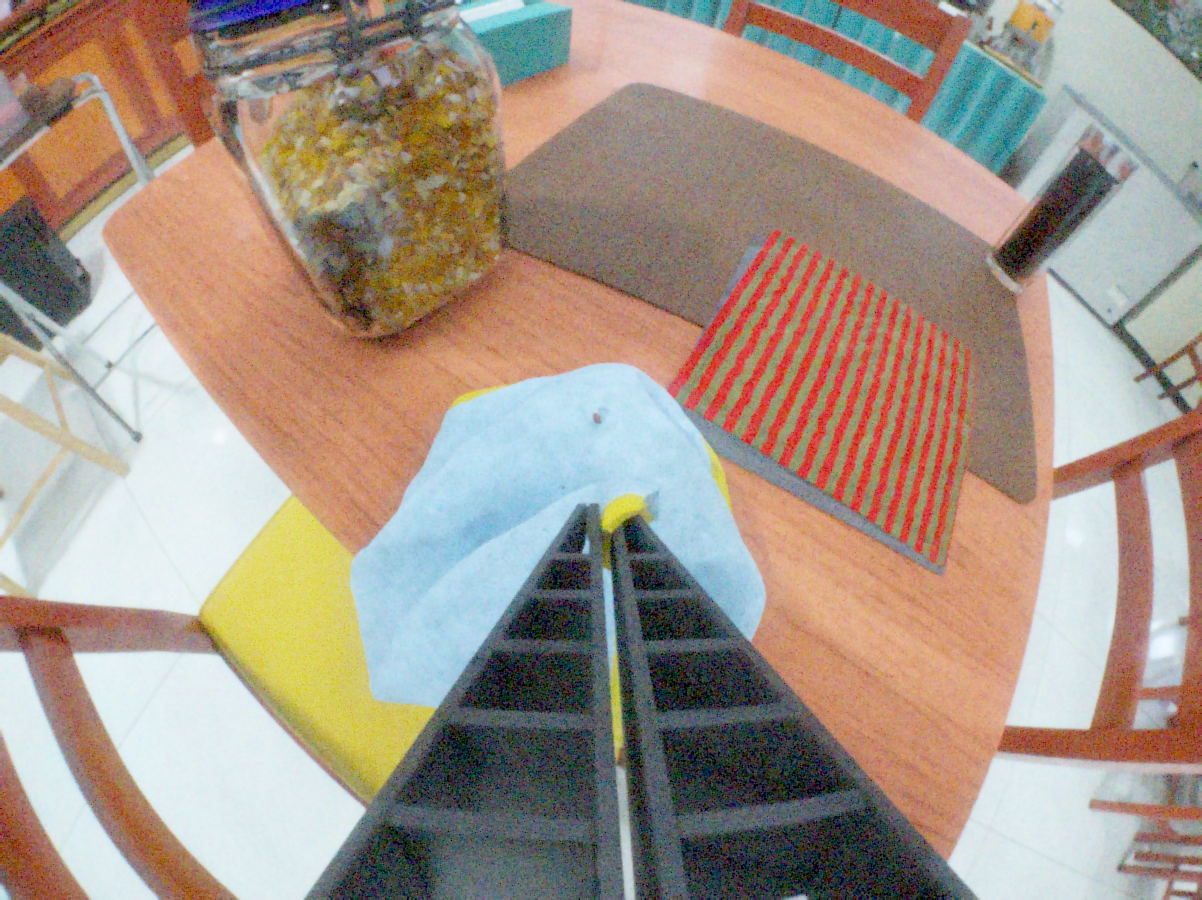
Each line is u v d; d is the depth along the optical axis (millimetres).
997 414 238
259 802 640
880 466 210
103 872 451
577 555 72
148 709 663
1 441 825
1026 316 294
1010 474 220
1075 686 870
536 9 318
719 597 161
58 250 901
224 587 417
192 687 709
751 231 275
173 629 343
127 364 1002
